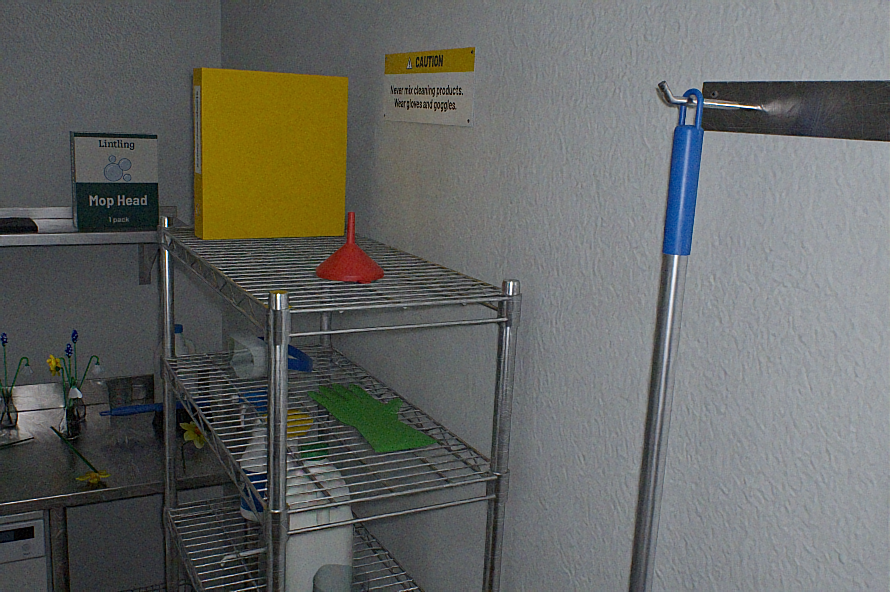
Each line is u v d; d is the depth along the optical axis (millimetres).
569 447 1168
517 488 1291
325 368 1894
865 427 767
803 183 812
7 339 2597
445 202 1444
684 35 937
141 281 2736
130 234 2408
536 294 1219
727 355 908
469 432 1413
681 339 967
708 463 940
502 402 1231
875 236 749
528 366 1247
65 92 2530
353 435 1875
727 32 884
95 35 2535
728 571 923
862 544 776
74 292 2656
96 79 2561
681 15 940
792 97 809
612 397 1081
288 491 1460
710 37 904
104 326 2717
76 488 2122
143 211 2500
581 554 1157
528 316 1240
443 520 1514
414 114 1520
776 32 829
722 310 911
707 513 946
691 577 973
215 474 2250
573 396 1154
